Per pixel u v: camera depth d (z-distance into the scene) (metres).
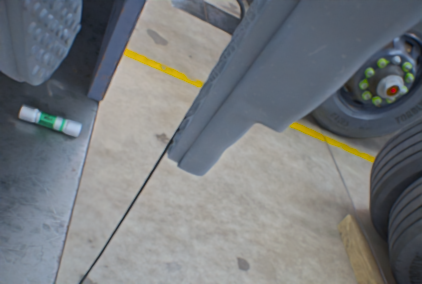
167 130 2.030
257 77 0.068
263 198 2.028
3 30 0.088
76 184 0.364
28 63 0.097
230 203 1.876
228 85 0.074
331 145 2.854
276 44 0.061
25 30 0.086
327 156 2.703
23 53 0.093
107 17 0.611
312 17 0.054
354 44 0.056
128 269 1.373
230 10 3.845
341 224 2.154
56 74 0.458
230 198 1.901
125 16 0.403
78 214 1.428
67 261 1.286
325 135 2.922
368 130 2.970
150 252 1.466
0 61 0.100
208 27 3.267
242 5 0.605
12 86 0.410
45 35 0.097
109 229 1.448
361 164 2.878
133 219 1.533
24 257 0.294
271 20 0.058
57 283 1.221
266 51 0.063
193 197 1.781
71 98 0.442
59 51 0.111
